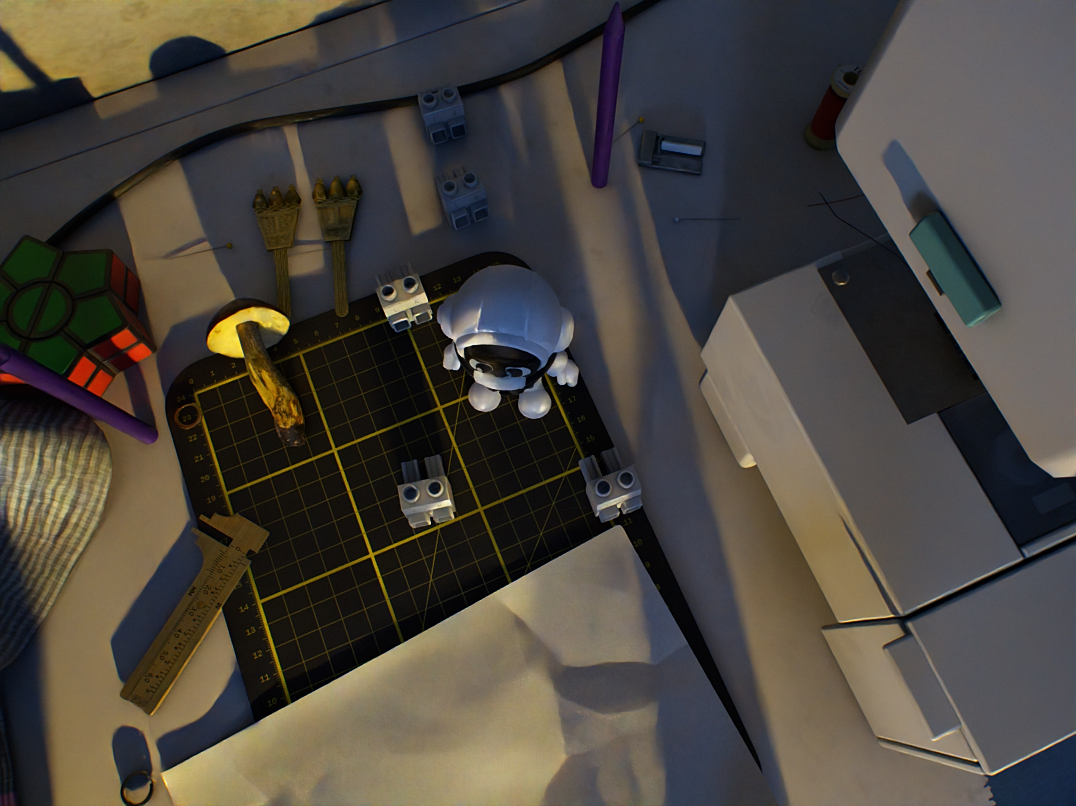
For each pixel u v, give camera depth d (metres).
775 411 0.284
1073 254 0.138
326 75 0.422
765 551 0.346
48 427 0.343
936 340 0.278
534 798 0.313
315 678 0.328
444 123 0.399
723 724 0.321
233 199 0.400
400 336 0.373
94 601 0.341
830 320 0.281
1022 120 0.137
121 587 0.342
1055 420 0.157
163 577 0.344
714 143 0.408
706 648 0.330
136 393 0.369
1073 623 0.250
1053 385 0.154
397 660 0.329
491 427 0.360
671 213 0.396
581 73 0.422
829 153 0.406
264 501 0.350
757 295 0.284
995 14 0.134
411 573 0.340
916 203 0.172
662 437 0.361
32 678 0.331
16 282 0.351
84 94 0.415
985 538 0.258
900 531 0.258
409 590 0.338
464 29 0.431
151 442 0.360
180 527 0.350
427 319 0.372
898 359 0.276
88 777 0.320
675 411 0.365
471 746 0.319
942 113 0.154
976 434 0.279
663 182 0.401
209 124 0.413
